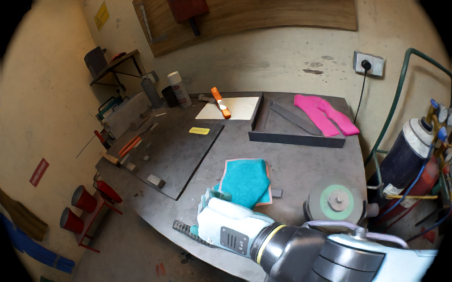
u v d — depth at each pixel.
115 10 0.619
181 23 0.617
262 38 0.567
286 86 0.699
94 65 0.873
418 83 0.226
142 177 0.467
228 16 0.522
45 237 0.462
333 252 0.075
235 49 0.664
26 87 0.357
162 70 0.963
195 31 0.603
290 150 0.406
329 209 0.192
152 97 0.842
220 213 0.175
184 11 0.513
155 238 1.071
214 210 0.180
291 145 0.417
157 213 0.361
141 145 0.603
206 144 0.504
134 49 0.891
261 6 0.435
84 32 0.787
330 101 0.516
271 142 0.446
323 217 0.188
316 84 0.610
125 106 0.994
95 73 0.917
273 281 0.096
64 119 0.885
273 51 0.594
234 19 0.525
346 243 0.072
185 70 0.890
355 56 0.391
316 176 0.323
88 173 1.196
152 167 0.491
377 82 0.410
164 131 0.646
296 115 0.492
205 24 0.588
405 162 0.257
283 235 0.120
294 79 0.651
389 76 0.346
